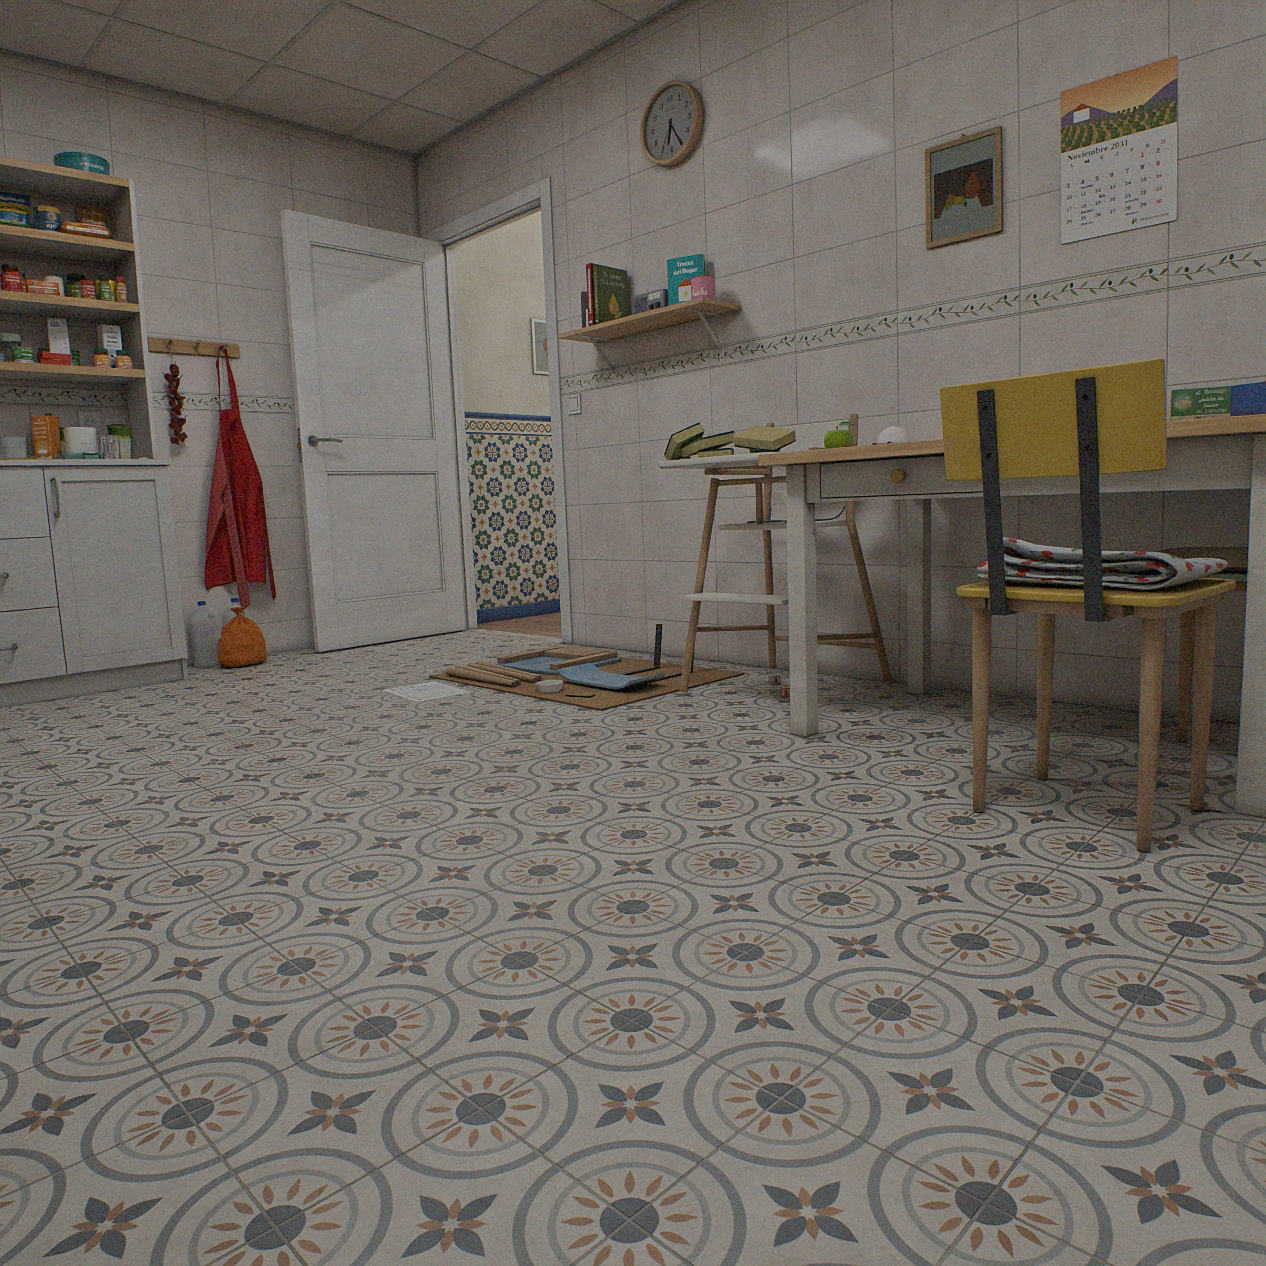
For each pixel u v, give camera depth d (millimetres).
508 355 5185
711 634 3603
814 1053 1006
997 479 1542
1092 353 2469
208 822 1875
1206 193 2222
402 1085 975
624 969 1213
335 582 4270
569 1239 755
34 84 3442
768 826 1733
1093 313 2453
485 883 1516
